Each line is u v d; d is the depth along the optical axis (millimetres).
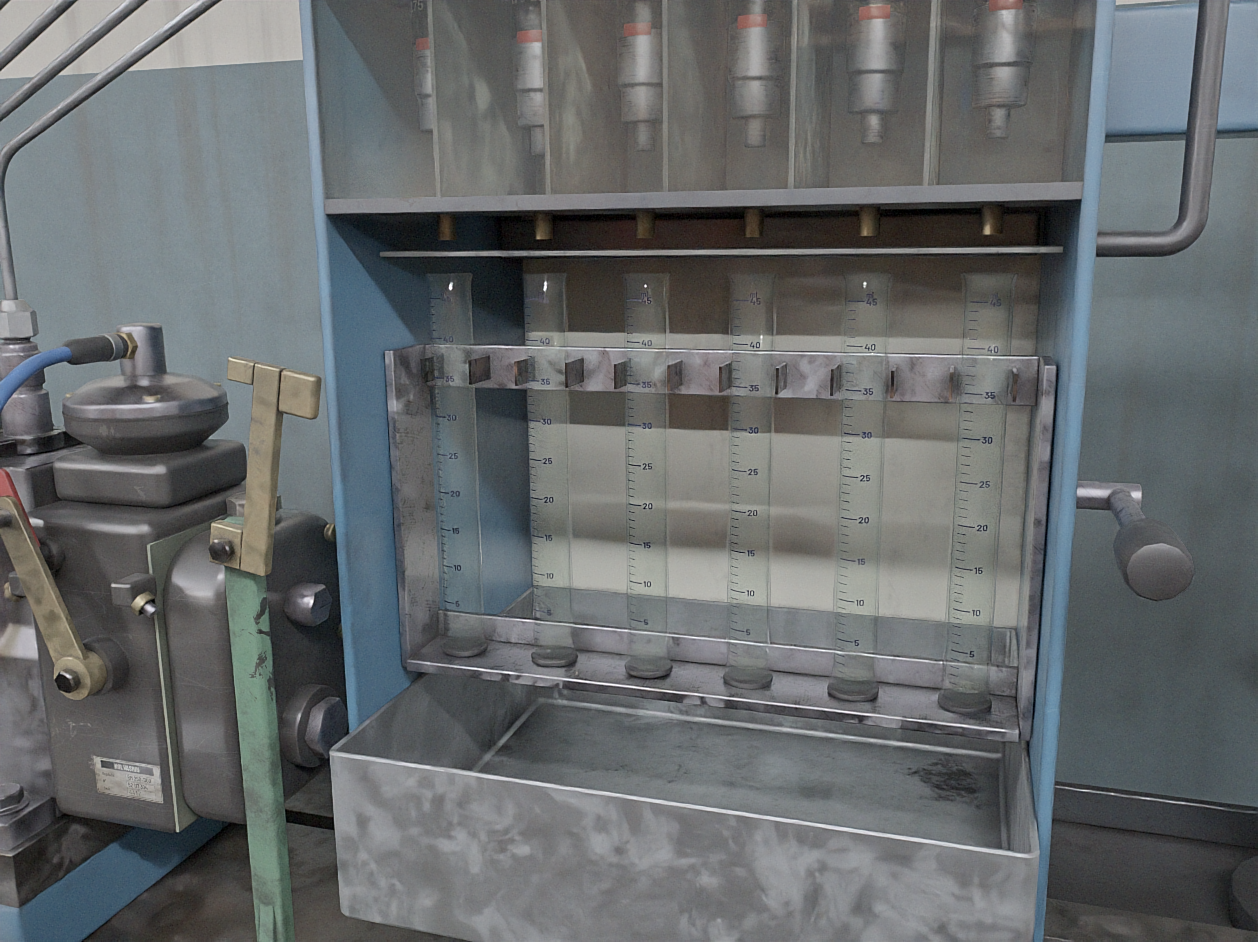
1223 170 879
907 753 671
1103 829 851
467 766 647
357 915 517
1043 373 446
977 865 420
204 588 517
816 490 668
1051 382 445
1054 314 488
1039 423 454
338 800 506
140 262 1206
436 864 497
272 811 502
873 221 466
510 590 703
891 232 583
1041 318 576
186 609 520
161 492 534
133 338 548
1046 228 576
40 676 566
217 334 1195
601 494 711
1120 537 383
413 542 562
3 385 471
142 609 509
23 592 525
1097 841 835
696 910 461
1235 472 921
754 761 663
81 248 1226
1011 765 574
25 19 1187
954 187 402
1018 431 626
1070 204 437
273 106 1120
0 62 541
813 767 655
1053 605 421
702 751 676
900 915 434
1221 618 947
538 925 487
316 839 700
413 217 557
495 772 653
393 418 539
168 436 540
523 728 711
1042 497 455
